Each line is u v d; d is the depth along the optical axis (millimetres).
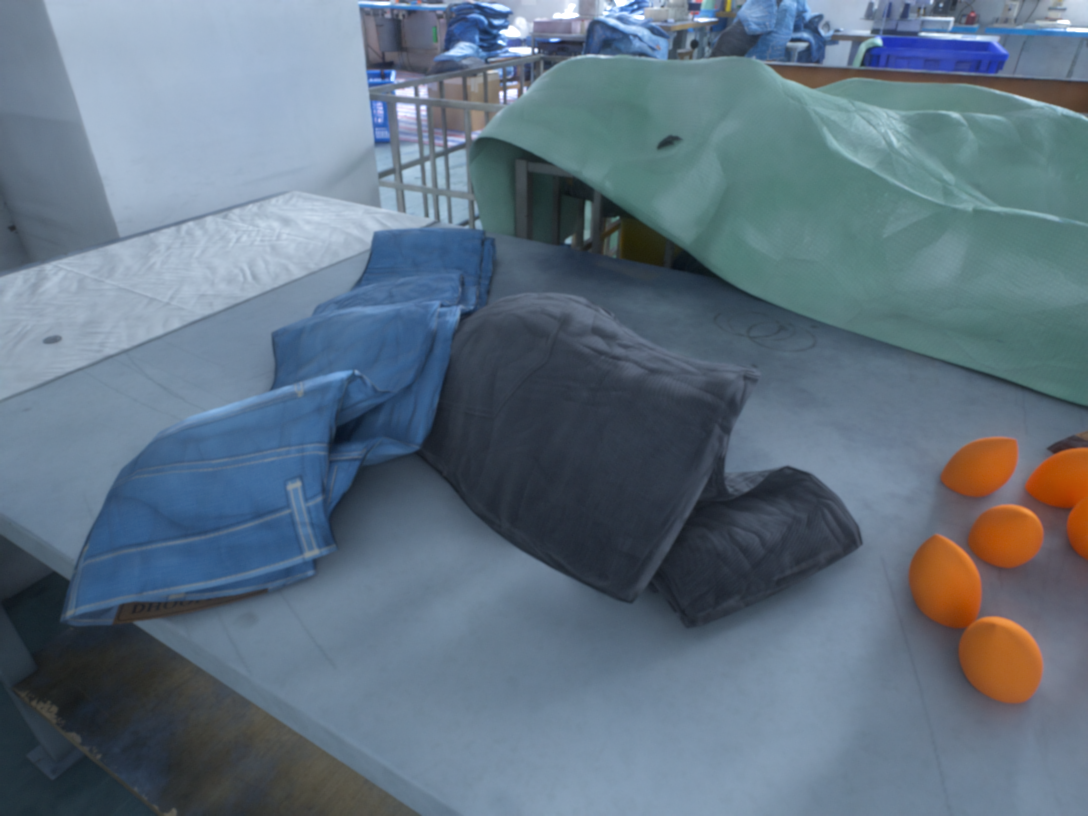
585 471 434
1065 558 491
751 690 397
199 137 1171
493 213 1171
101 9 993
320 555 463
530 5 8360
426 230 963
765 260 905
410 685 398
